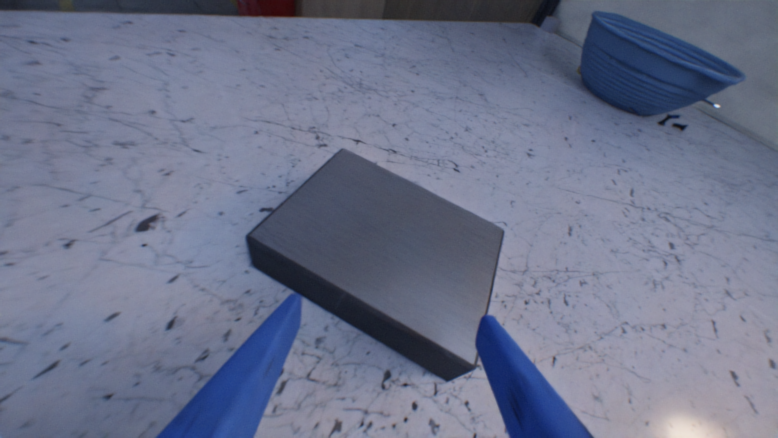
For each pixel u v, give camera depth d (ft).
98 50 0.802
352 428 0.396
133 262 0.468
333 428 0.392
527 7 2.623
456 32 1.727
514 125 1.110
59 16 0.863
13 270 0.422
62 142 0.582
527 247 0.702
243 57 0.961
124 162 0.586
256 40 1.061
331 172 0.567
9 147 0.547
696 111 1.853
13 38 0.751
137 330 0.410
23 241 0.450
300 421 0.388
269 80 0.909
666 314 0.668
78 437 0.332
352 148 0.788
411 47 1.389
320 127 0.815
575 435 0.191
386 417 0.414
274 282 0.501
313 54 1.096
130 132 0.641
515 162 0.939
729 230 0.982
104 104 0.676
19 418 0.331
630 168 1.107
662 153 1.277
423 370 0.466
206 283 0.473
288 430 0.379
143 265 0.468
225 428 0.169
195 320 0.435
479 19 3.005
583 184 0.951
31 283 0.417
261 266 0.483
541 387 0.227
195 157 0.638
